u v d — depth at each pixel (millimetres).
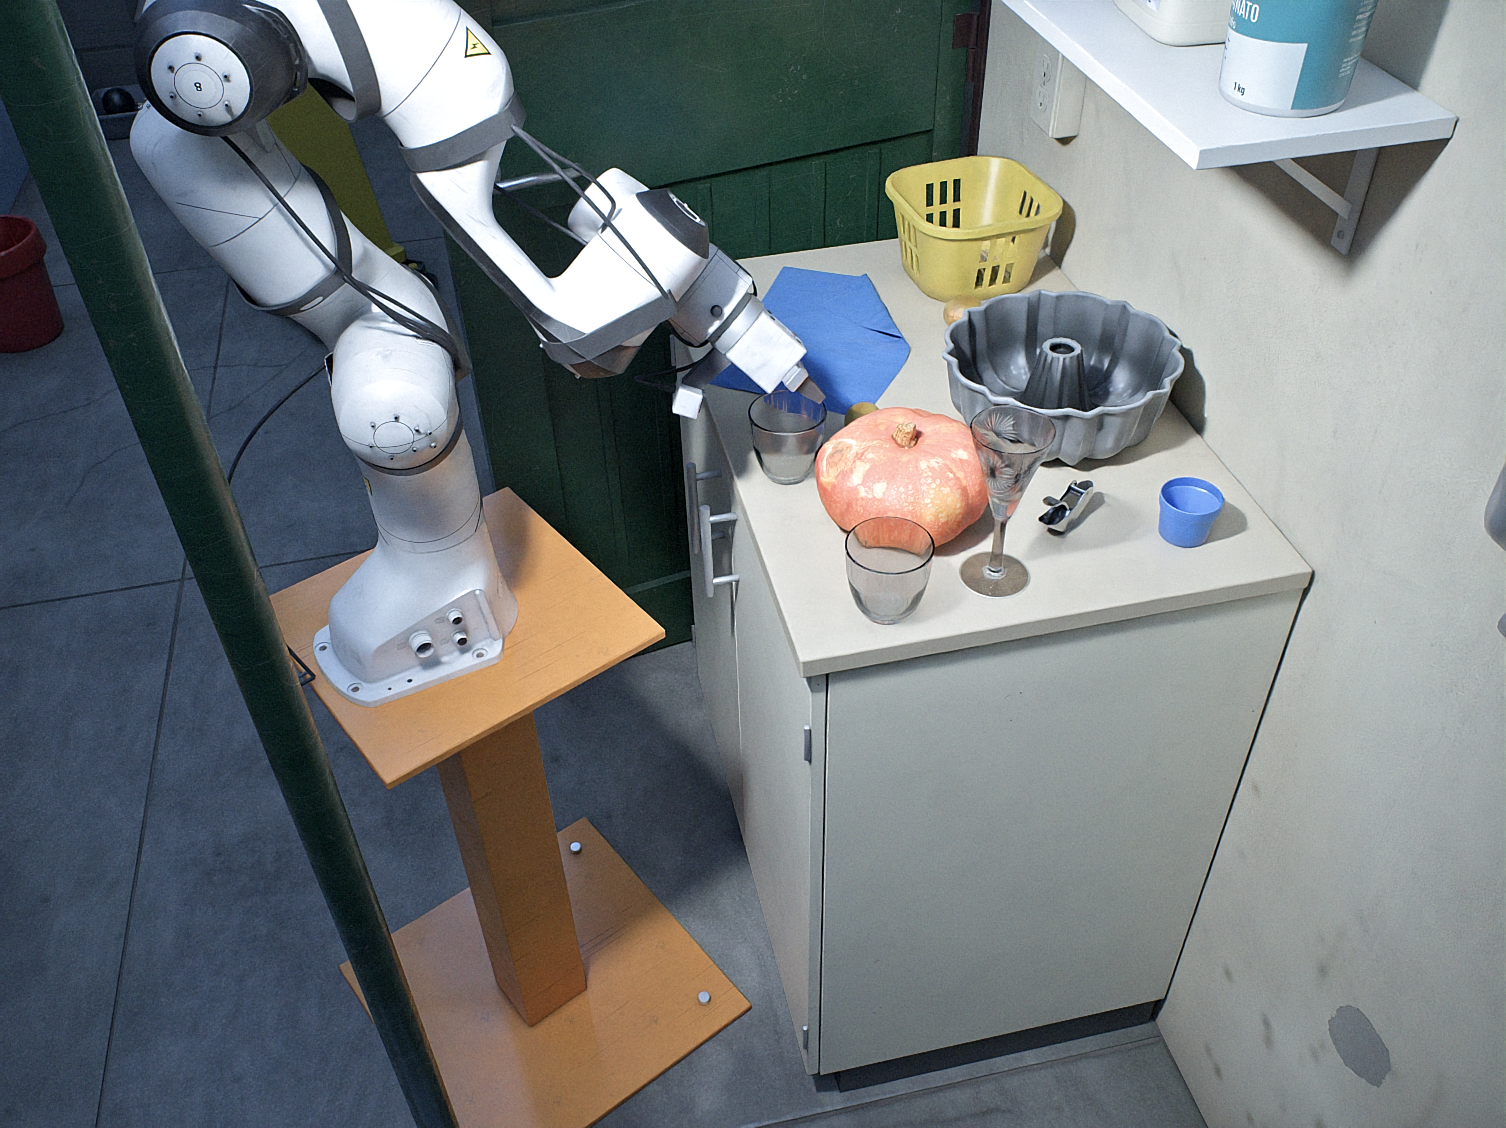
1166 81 1099
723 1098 1838
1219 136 1013
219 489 842
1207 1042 1749
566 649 1424
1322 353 1255
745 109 1895
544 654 1419
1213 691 1420
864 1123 1804
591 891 2089
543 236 1913
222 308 3560
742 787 1976
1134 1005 1857
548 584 1505
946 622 1278
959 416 1539
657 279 1173
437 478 1274
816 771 1366
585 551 2308
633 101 1824
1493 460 1055
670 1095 1843
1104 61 1137
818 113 1944
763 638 1527
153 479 2980
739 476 1465
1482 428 1061
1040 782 1460
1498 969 1150
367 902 1135
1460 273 1057
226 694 2462
